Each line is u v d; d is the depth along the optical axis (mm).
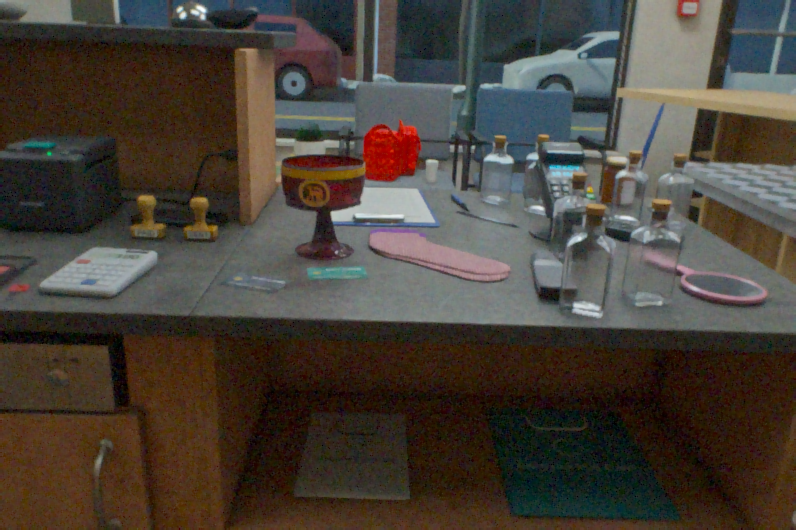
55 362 881
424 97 3298
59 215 1126
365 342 1371
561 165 1239
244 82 1156
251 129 1205
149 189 1470
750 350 871
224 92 1421
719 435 1152
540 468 1169
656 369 1405
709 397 1190
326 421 1282
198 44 1238
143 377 909
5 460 922
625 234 1236
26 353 876
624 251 1175
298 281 966
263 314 849
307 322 845
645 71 3383
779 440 982
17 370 884
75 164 1103
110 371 888
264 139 1344
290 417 1301
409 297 925
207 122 1440
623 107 3470
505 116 3325
